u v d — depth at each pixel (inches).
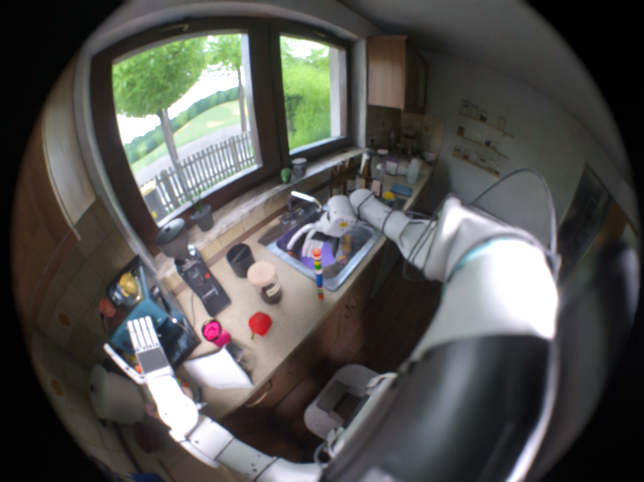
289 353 21.23
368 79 42.56
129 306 11.33
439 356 2.52
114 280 13.44
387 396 3.20
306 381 45.40
